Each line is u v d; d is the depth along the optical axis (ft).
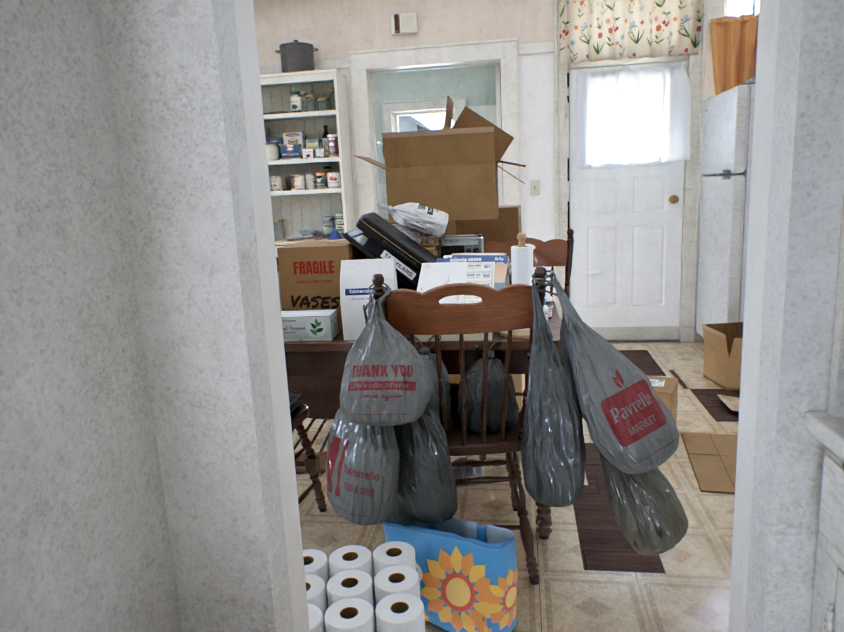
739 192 12.794
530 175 15.792
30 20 2.727
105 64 3.218
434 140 9.356
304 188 15.854
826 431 2.830
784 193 2.948
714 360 12.685
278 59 16.142
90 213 3.086
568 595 6.448
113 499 3.221
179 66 3.175
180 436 3.583
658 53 14.654
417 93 25.184
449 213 9.652
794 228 2.905
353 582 5.368
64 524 2.875
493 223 11.069
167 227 3.350
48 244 2.808
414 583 5.240
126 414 3.339
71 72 2.972
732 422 10.707
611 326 16.232
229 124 3.256
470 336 6.959
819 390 3.027
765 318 3.204
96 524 3.090
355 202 16.566
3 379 2.552
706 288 14.706
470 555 5.776
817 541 3.156
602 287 16.077
